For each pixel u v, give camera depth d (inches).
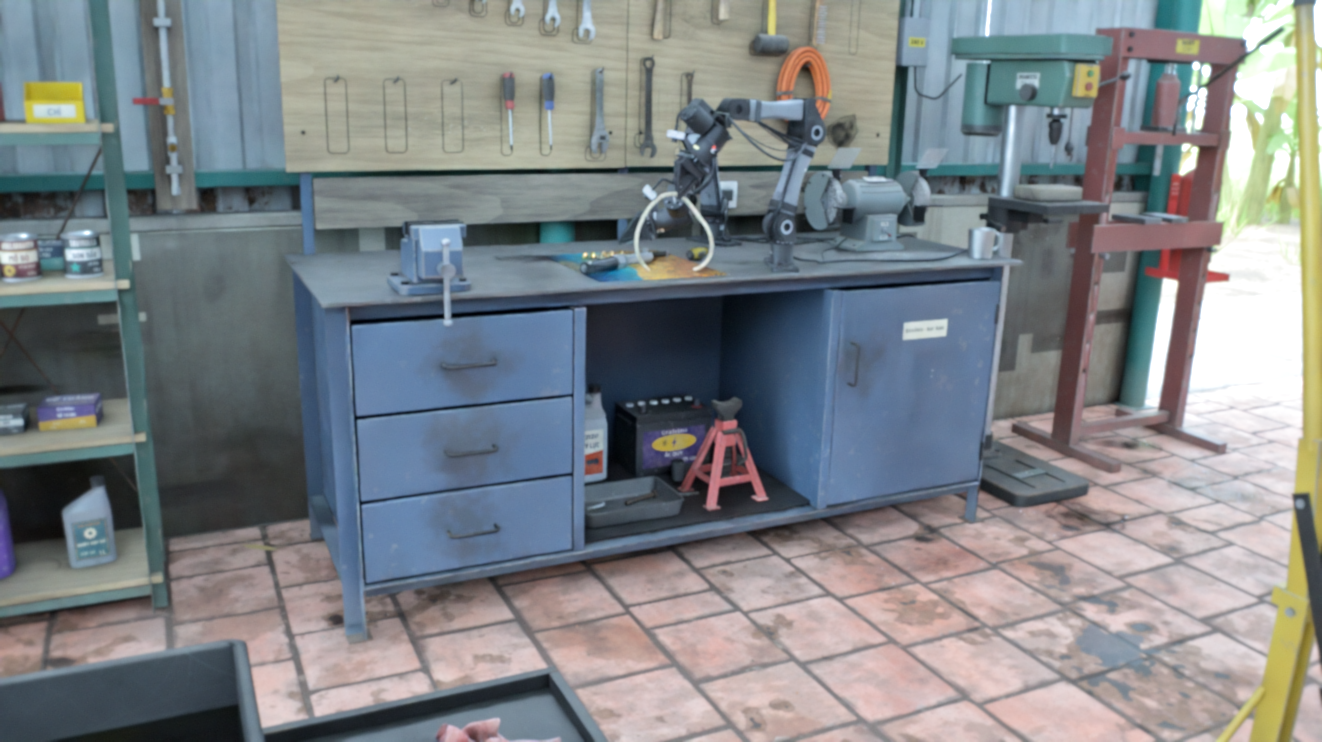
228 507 123.26
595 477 125.93
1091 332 152.75
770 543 124.40
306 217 112.93
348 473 96.72
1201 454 159.43
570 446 104.22
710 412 129.88
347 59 110.15
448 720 40.53
